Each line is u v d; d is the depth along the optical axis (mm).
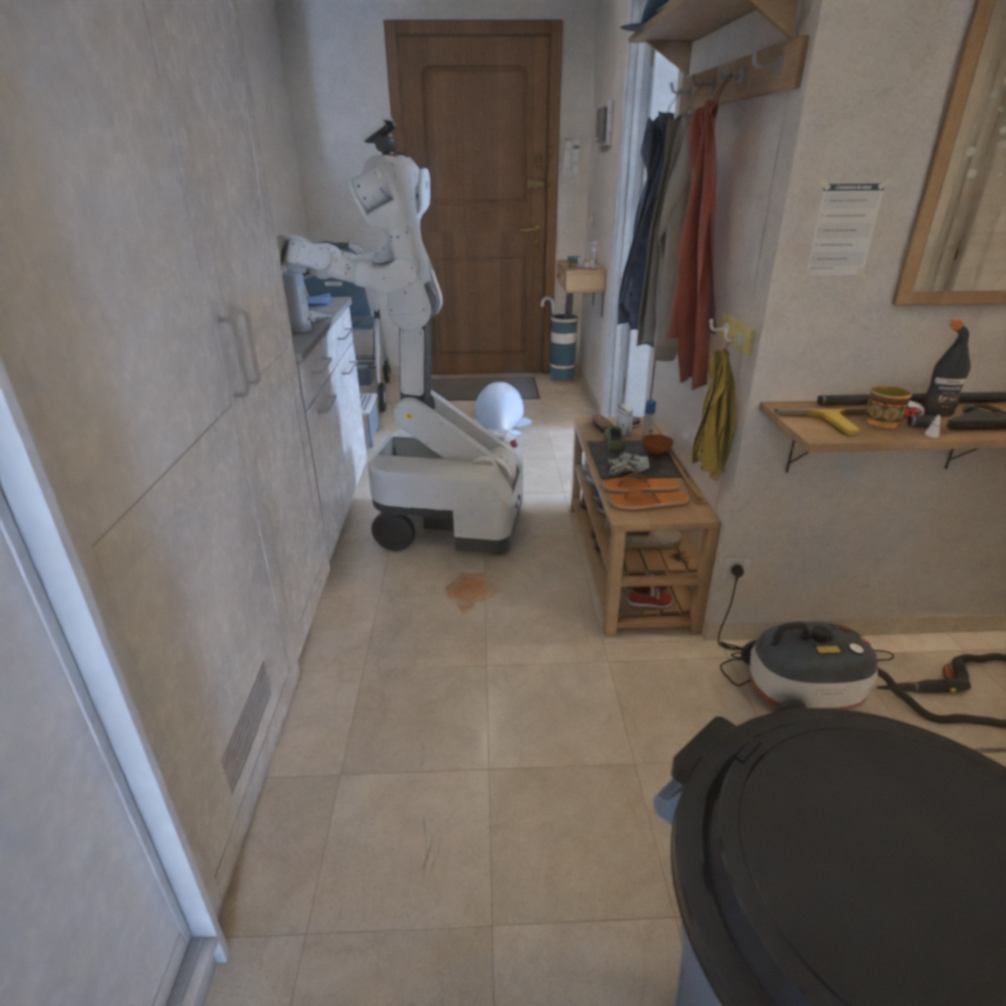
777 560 2045
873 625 2188
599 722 1877
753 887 733
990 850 768
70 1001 905
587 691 1985
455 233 4374
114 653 950
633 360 3695
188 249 1330
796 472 1896
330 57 3878
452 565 2599
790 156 1514
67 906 903
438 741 1820
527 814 1617
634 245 2399
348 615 2321
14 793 808
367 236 4361
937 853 765
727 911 729
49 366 893
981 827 794
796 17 1471
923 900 717
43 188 889
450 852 1530
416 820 1604
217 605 1431
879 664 2082
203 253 1396
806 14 1426
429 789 1682
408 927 1382
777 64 1511
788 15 1431
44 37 899
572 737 1829
